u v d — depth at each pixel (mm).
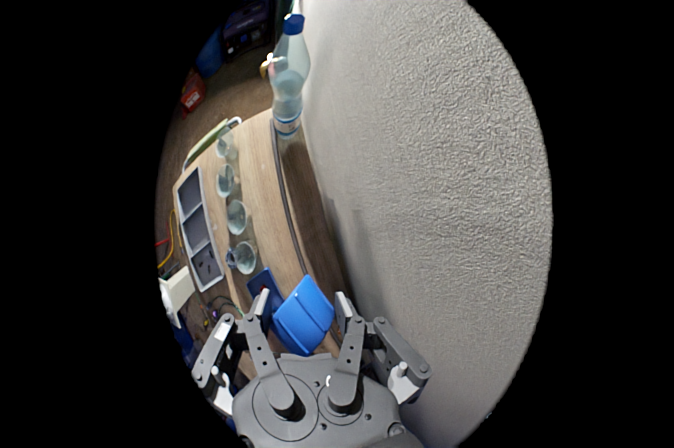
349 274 470
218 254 279
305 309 100
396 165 142
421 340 181
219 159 268
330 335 481
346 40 125
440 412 147
